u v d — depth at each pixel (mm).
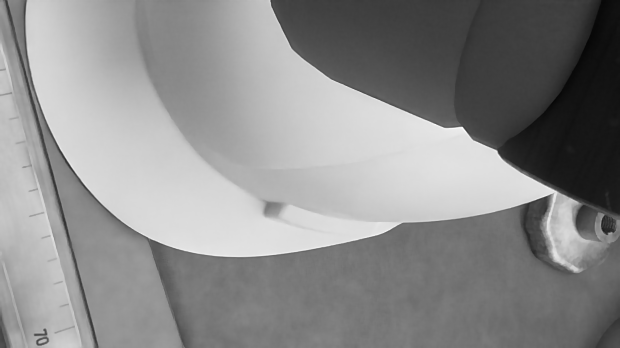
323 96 227
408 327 402
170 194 328
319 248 377
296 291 372
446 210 278
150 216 330
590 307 457
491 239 422
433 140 231
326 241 355
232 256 346
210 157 312
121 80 315
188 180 326
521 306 434
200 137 278
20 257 317
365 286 389
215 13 235
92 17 311
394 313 397
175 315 347
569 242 424
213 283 354
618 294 466
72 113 317
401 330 400
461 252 414
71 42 312
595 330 460
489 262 422
